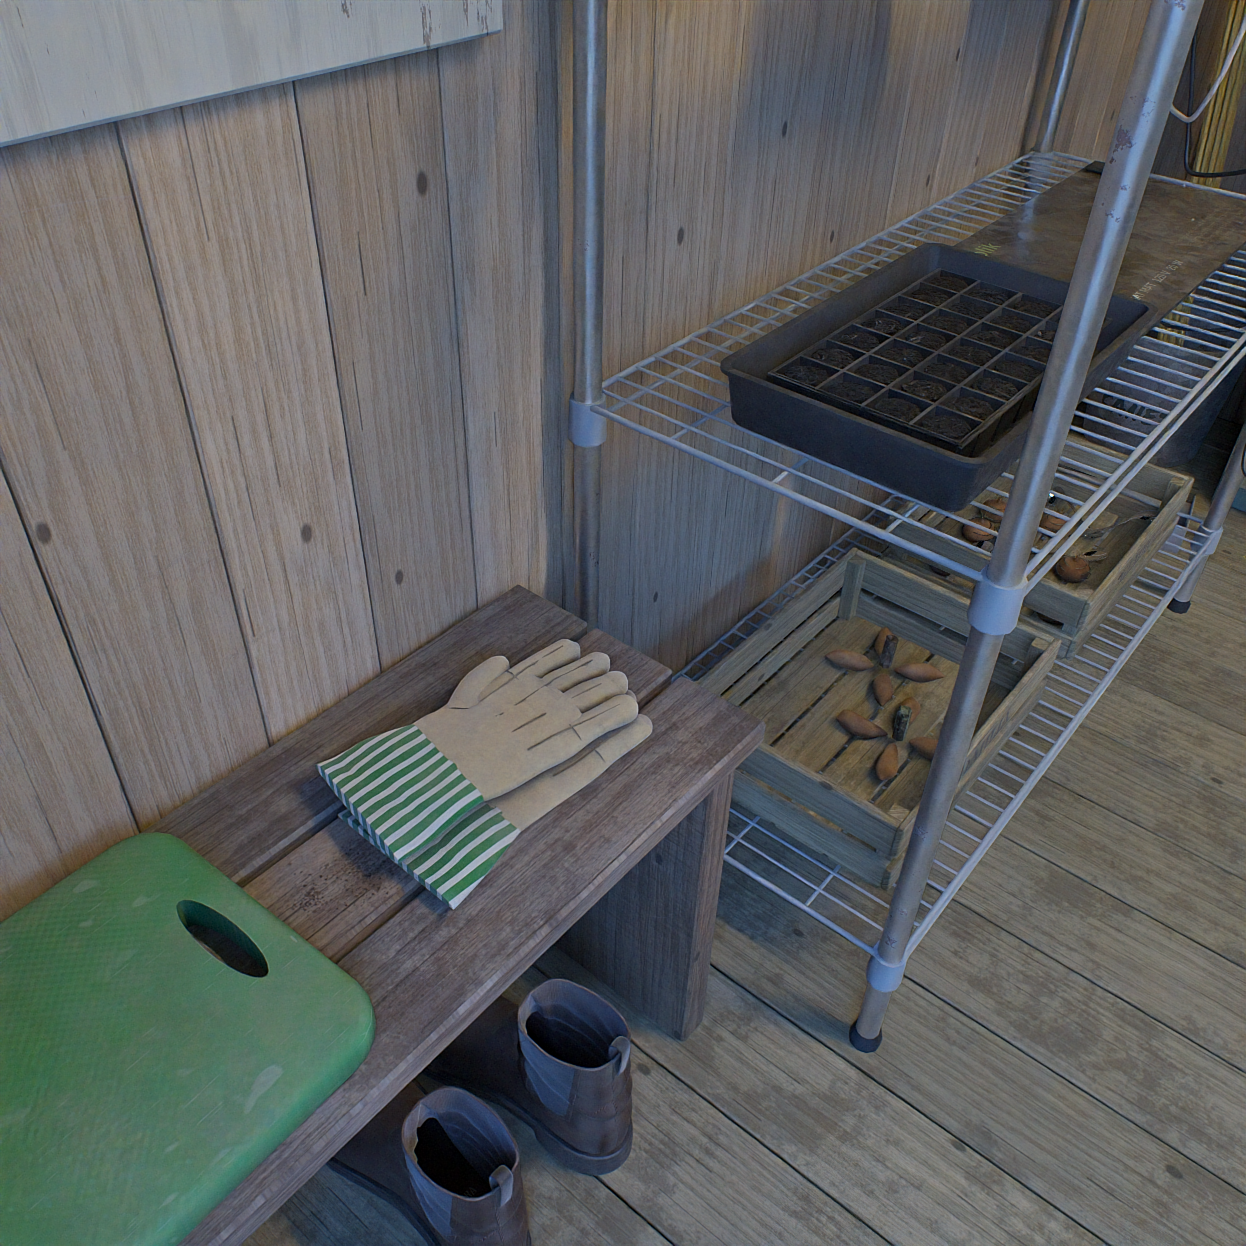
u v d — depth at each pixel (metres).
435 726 0.873
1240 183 2.044
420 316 0.842
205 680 0.829
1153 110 0.592
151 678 0.789
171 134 0.635
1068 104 1.674
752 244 1.158
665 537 1.278
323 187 0.728
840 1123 1.120
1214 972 1.266
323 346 0.783
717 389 1.228
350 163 0.736
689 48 0.951
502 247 0.878
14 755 0.729
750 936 1.287
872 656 1.424
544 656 0.939
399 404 0.863
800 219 1.212
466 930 0.768
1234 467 1.609
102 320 0.650
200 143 0.651
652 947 1.124
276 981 0.702
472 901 0.786
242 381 0.743
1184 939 1.299
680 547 1.317
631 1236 1.033
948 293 1.079
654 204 1.004
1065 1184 1.080
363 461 0.859
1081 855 1.390
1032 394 0.961
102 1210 0.595
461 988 0.733
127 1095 0.643
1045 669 1.309
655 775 0.882
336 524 0.866
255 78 0.637
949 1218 1.053
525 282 0.916
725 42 0.985
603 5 0.789
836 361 0.962
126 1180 0.607
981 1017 1.215
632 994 1.202
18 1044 0.666
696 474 1.272
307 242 0.736
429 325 0.853
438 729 0.870
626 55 0.895
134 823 0.836
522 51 0.809
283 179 0.703
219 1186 0.613
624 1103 1.017
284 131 0.689
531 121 0.845
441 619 1.019
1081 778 1.491
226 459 0.759
